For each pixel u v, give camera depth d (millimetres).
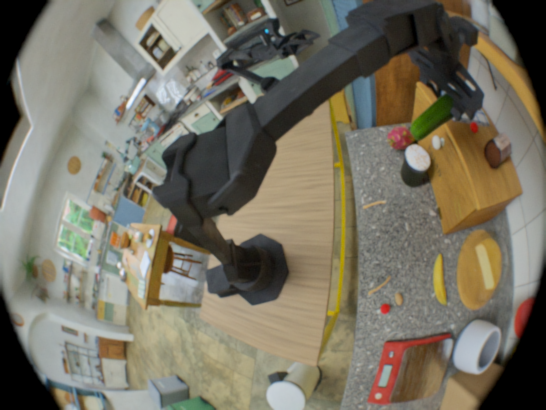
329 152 554
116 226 2601
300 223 502
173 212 129
